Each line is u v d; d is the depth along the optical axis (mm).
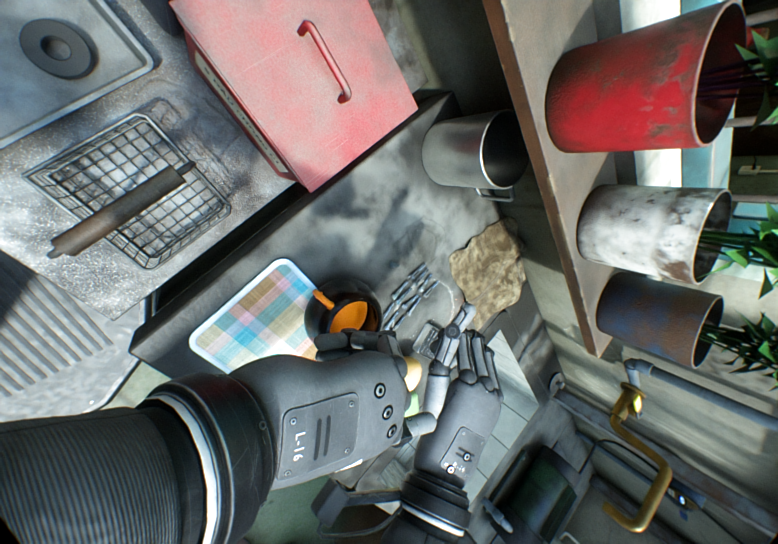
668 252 322
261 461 112
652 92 241
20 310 693
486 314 706
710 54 276
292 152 325
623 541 1343
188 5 257
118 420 96
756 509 666
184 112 382
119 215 223
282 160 352
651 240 332
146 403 122
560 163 350
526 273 767
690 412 674
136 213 231
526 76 292
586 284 446
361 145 364
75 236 213
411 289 573
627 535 1350
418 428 239
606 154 400
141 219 381
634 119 259
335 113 340
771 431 548
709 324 448
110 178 356
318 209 448
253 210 448
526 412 955
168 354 383
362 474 606
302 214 437
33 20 296
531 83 297
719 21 253
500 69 450
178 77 372
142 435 94
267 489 119
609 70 263
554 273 686
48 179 330
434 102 528
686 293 416
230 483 102
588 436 1253
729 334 396
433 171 516
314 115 329
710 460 746
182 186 397
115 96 347
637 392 683
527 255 713
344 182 461
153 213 386
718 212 354
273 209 523
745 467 669
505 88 465
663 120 245
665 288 434
